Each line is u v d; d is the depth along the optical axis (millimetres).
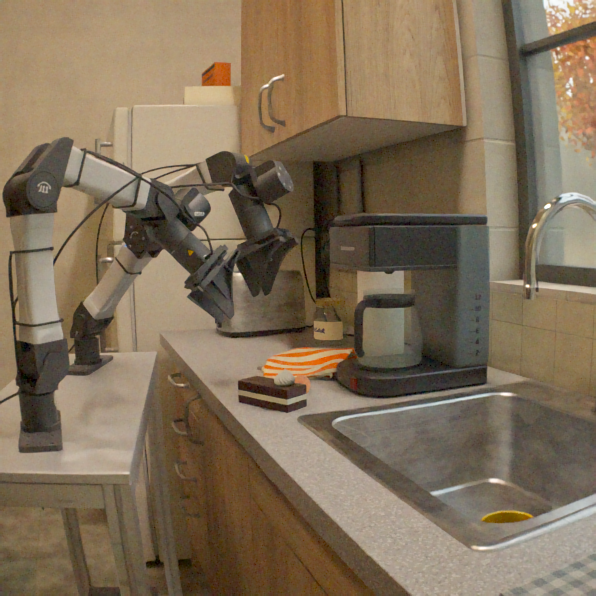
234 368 1427
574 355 1091
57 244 2627
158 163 1994
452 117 1377
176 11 2715
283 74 1598
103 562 2103
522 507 977
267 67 1735
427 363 1236
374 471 762
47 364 874
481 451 1116
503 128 1358
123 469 769
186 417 1557
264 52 1757
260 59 1798
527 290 840
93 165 948
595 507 586
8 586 1817
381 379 1130
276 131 1681
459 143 1434
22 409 875
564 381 1119
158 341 2039
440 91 1362
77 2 2543
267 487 1022
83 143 2629
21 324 882
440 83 1361
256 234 1175
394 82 1320
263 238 1175
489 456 1118
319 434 925
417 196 1642
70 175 905
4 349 2569
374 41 1297
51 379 879
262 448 883
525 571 485
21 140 2525
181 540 2110
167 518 1630
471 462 1108
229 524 1354
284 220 2158
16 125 2509
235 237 2104
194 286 1105
